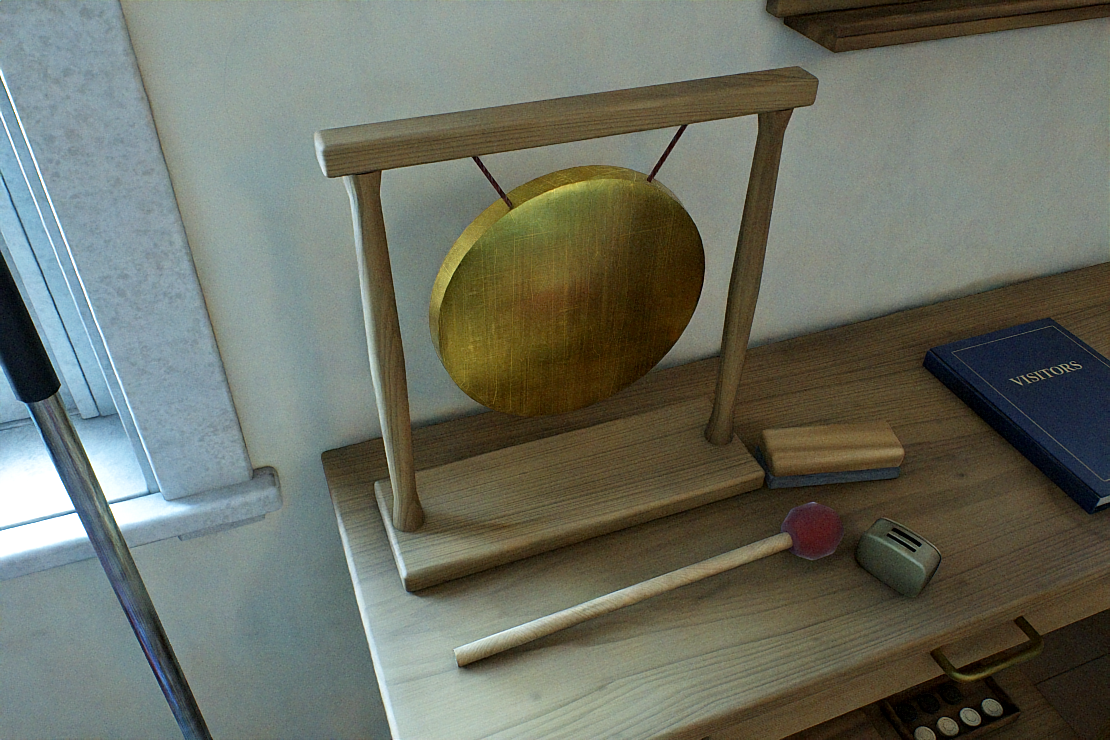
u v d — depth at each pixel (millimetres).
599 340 671
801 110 814
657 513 743
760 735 712
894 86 838
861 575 709
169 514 774
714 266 889
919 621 676
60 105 568
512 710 613
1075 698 1513
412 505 695
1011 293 1031
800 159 848
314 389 797
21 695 885
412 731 599
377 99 661
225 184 657
